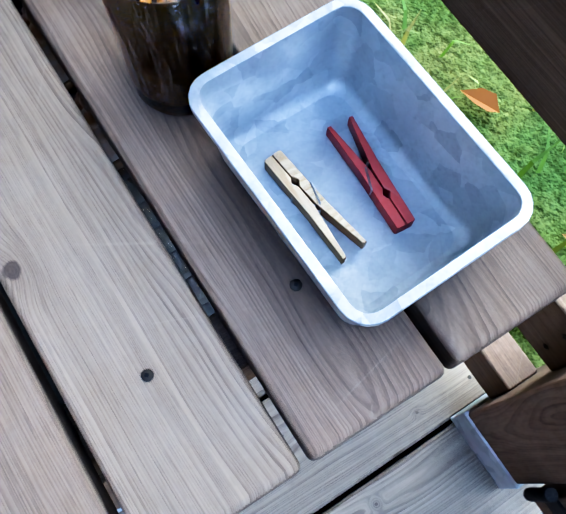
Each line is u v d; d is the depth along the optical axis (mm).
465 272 380
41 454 343
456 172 364
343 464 777
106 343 362
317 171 395
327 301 373
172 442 347
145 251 380
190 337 365
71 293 371
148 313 368
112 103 410
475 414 716
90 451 373
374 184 382
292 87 395
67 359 359
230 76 353
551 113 407
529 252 385
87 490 339
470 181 357
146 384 356
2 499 336
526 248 386
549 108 406
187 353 362
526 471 671
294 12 435
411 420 795
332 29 374
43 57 420
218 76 347
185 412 352
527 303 375
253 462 344
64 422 359
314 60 387
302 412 353
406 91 364
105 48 422
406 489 770
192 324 367
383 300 370
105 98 411
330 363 362
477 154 341
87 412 350
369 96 398
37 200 388
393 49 355
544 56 386
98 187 392
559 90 390
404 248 381
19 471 340
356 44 381
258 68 362
